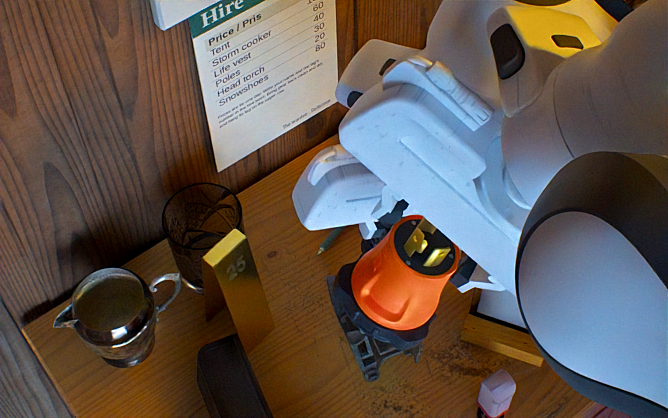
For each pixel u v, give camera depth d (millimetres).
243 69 1006
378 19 1113
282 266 1082
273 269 1080
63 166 941
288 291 1064
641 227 349
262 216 1122
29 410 1184
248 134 1086
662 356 343
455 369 1004
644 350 348
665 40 421
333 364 1011
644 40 432
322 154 748
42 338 1035
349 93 744
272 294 1062
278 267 1082
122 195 1038
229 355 962
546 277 375
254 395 936
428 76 539
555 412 972
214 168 1104
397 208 639
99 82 906
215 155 1073
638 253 348
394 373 1003
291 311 1049
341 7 1064
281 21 994
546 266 375
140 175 1033
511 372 1000
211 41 947
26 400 1166
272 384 999
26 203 941
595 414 1150
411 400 985
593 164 379
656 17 429
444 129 545
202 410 984
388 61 755
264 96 1059
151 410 985
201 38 935
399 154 576
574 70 483
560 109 480
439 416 974
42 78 849
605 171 370
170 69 949
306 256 1089
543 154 492
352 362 1012
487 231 587
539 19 537
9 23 784
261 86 1044
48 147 911
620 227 353
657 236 346
